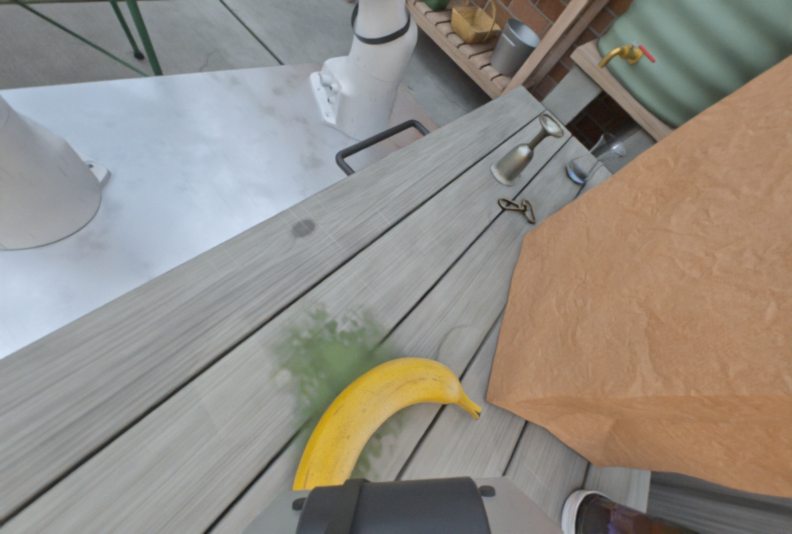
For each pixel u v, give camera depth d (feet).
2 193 0.980
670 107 3.252
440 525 0.230
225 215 1.519
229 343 0.762
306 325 0.857
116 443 0.607
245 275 0.850
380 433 0.812
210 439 0.667
